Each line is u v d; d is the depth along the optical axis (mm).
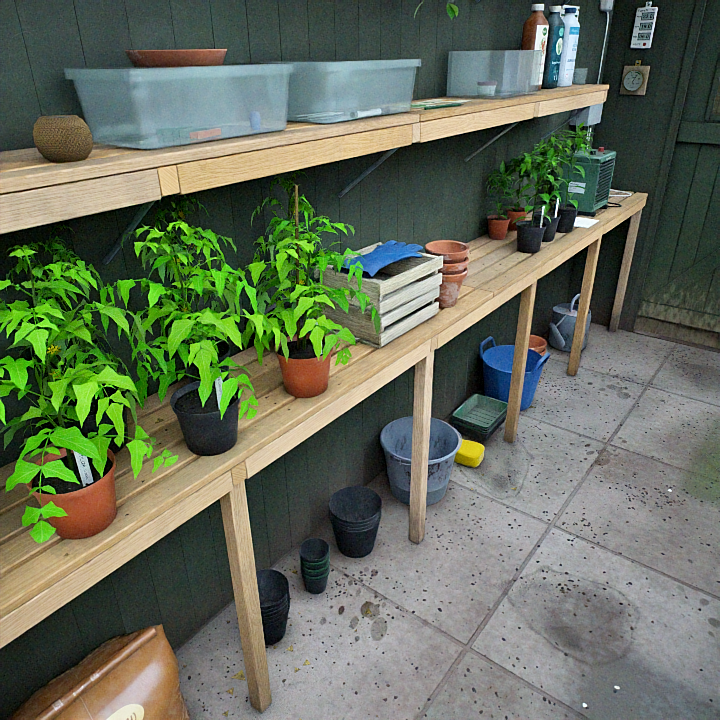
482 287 1924
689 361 3123
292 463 1853
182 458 1136
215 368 1067
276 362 1480
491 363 2821
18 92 974
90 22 1032
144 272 1252
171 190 958
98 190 863
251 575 1297
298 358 1286
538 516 2108
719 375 2983
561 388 2891
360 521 1840
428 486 2103
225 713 1492
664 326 3361
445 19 1847
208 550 1654
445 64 1914
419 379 1714
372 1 1569
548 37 2133
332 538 2023
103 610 1416
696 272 3143
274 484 1810
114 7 1056
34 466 812
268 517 1832
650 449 2448
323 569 1768
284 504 1880
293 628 1711
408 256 1585
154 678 1280
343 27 1512
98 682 1241
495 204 2481
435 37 1832
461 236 2322
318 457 1958
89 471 917
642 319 3421
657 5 2808
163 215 1141
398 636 1684
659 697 1519
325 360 1298
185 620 1659
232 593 1794
